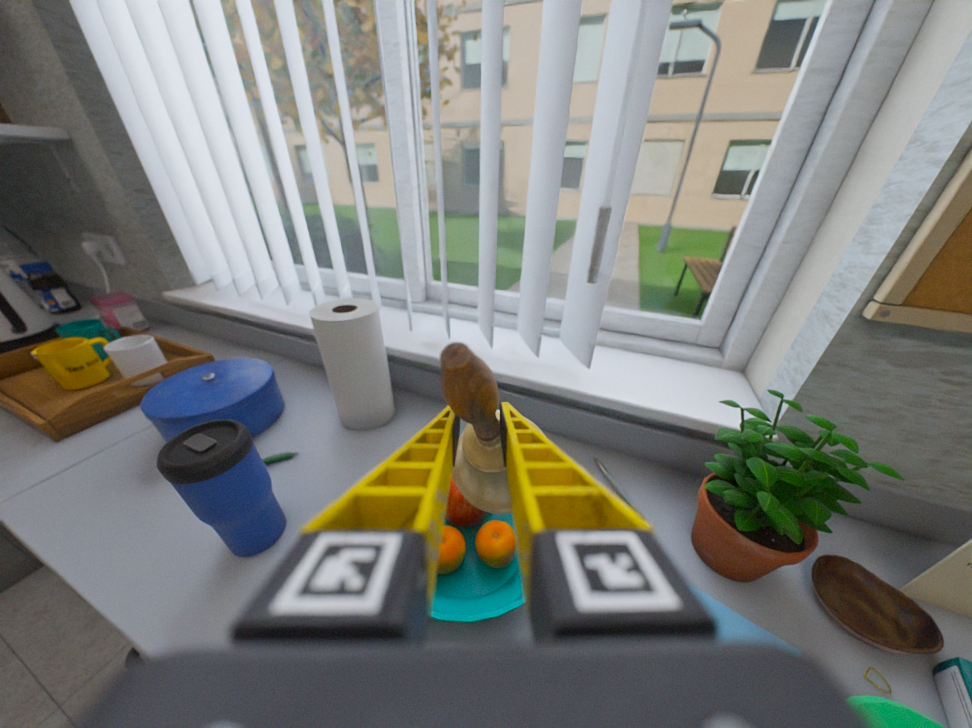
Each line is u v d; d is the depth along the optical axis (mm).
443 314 703
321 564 64
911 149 332
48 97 739
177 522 441
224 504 345
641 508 479
